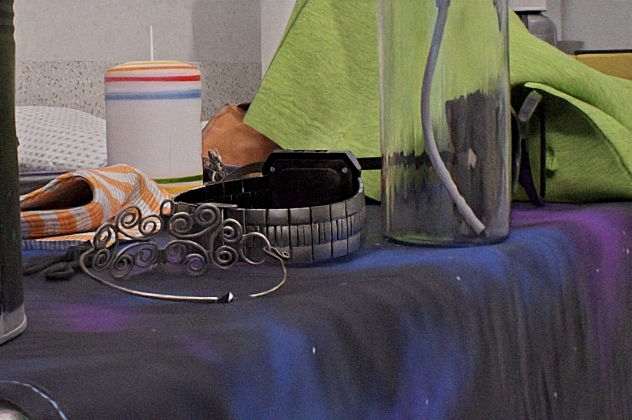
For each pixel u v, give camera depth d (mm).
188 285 377
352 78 683
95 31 1128
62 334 306
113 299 357
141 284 379
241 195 466
